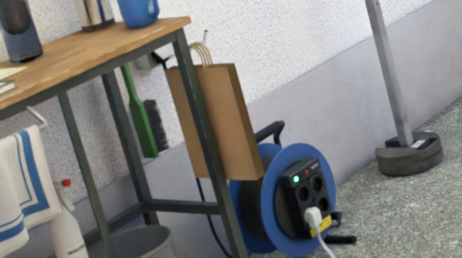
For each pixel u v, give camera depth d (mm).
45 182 2104
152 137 2731
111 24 2581
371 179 3349
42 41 2573
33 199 2096
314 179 2828
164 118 2852
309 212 2755
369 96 3523
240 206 2800
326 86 3358
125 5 2465
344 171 3399
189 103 2513
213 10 3016
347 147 3419
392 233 2931
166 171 2833
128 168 2706
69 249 2280
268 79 3172
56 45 2505
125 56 2351
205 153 2534
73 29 2645
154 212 2731
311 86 3303
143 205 2709
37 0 2570
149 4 2479
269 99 3155
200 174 2618
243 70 3093
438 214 2982
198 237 2905
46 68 2275
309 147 2863
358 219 3074
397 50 3658
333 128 3371
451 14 3929
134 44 2353
